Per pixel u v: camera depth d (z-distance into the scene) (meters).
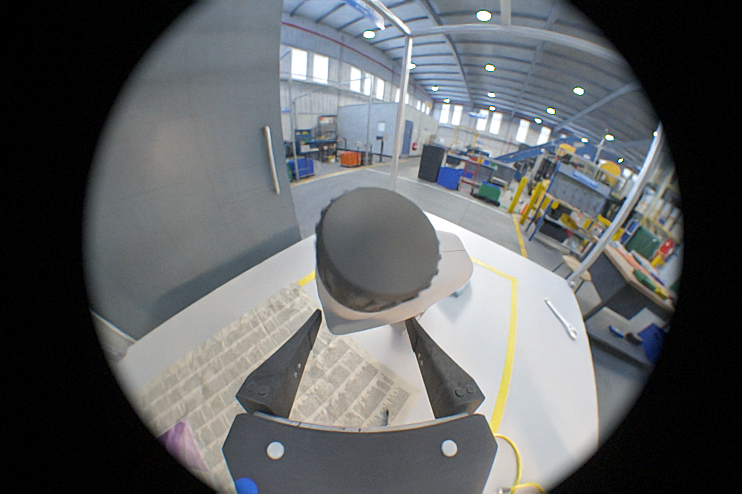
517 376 0.263
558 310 0.416
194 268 0.461
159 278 0.320
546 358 0.282
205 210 0.445
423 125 8.783
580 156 5.624
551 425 0.134
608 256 0.663
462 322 0.411
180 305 0.417
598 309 0.634
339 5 3.098
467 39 4.934
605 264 0.721
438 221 0.907
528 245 2.255
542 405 0.183
